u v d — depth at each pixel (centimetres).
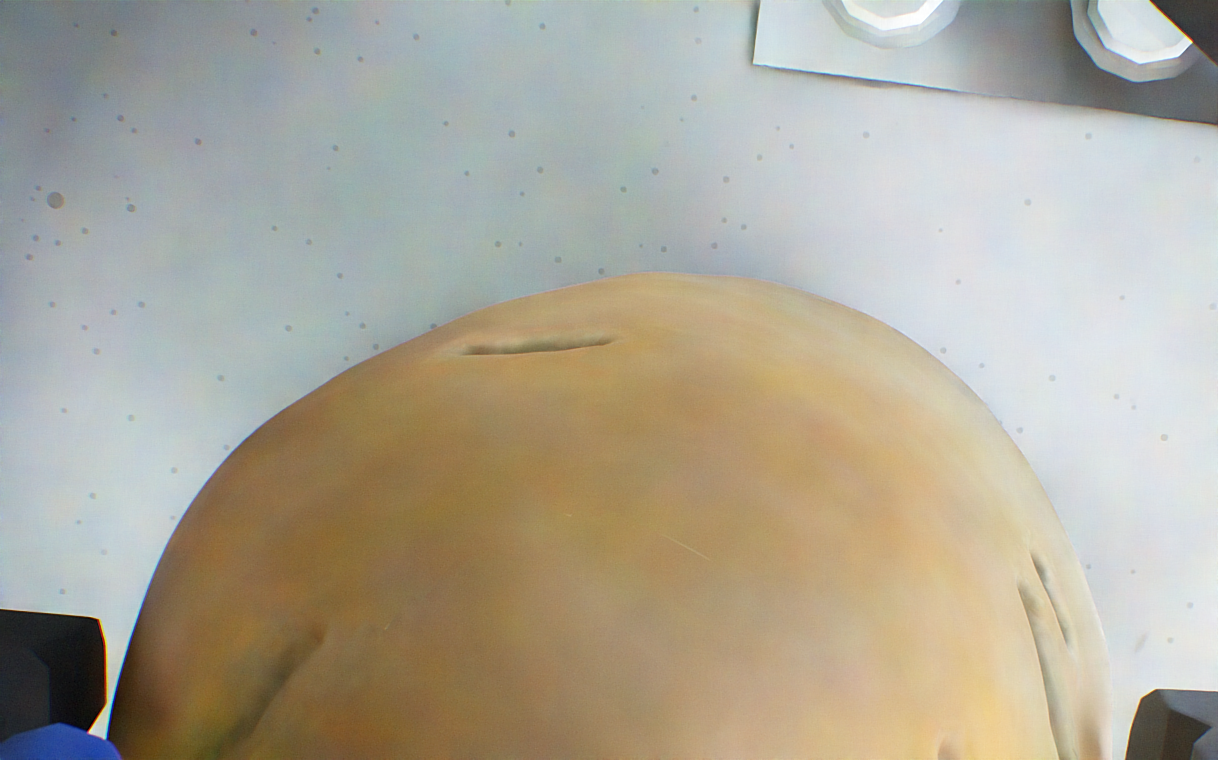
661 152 18.1
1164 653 18.1
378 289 18.4
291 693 8.4
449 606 8.3
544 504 8.6
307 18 18.2
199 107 18.4
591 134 18.1
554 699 8.1
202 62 18.3
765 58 17.8
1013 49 17.6
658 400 9.3
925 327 18.0
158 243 18.5
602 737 8.1
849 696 8.7
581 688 8.1
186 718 8.8
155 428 18.7
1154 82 17.6
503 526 8.6
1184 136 17.7
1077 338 17.9
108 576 18.8
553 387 9.4
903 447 10.1
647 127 18.0
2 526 18.9
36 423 18.8
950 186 17.9
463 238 18.3
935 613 9.3
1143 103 17.6
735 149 18.0
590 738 8.1
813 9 17.7
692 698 8.3
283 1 18.2
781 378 9.8
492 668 8.2
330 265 18.4
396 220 18.3
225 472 10.1
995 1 17.6
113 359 18.6
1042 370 18.0
